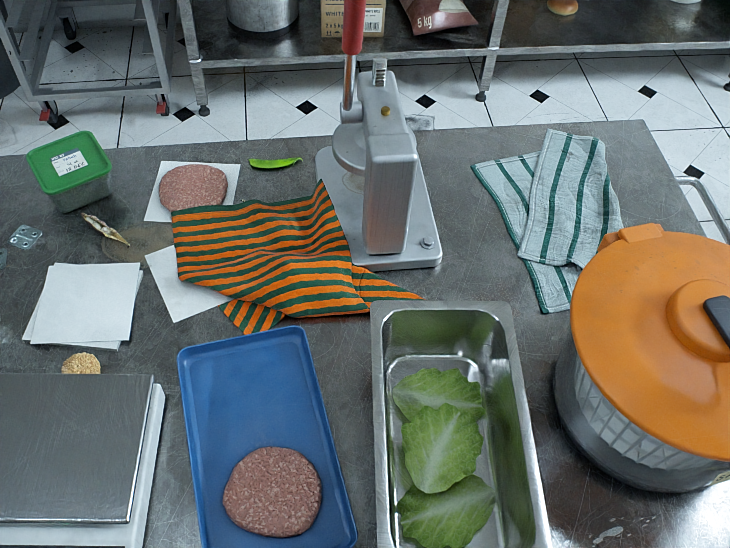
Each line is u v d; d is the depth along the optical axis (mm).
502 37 2447
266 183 1096
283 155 1135
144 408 794
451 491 801
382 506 698
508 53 2430
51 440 766
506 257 1026
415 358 915
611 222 1056
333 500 797
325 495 800
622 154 1172
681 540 786
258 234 1029
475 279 999
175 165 1111
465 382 889
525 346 935
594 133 1201
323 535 772
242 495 784
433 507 790
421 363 912
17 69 2198
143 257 998
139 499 748
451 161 1143
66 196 1015
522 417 763
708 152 2487
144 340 916
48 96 2299
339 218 1029
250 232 1031
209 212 1042
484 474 824
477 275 1004
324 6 2301
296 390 879
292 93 2582
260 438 838
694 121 2588
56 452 758
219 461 819
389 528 686
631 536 787
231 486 790
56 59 2655
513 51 2425
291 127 2469
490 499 797
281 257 963
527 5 2579
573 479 826
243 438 837
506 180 1121
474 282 996
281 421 853
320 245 995
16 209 1044
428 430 825
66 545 716
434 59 2743
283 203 1069
